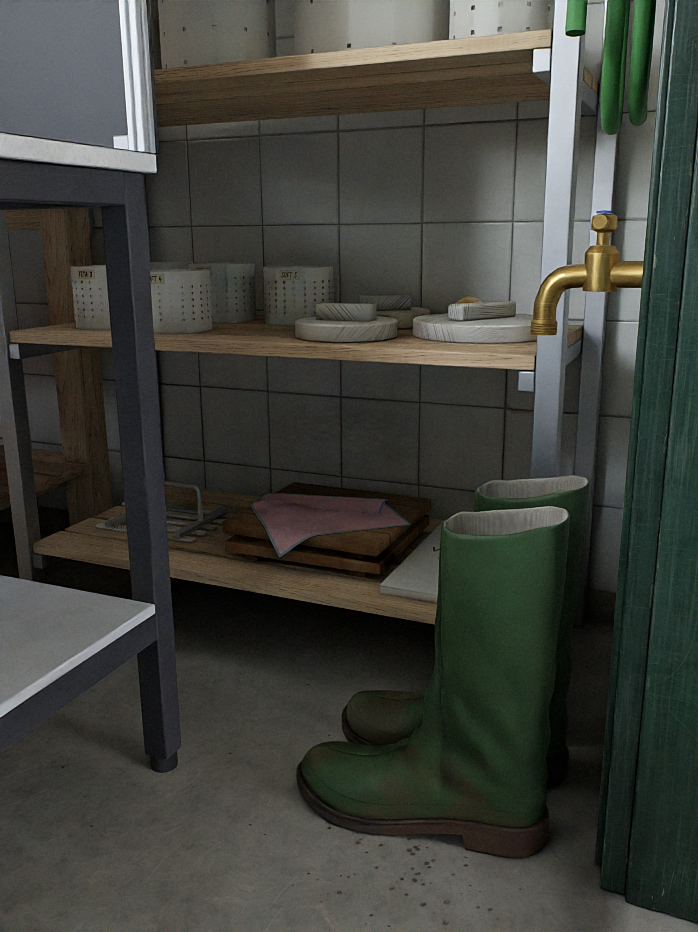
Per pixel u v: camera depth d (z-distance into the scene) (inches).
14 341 51.79
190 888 33.87
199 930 31.81
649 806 31.47
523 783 34.37
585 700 47.26
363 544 48.11
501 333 43.46
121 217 34.32
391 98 48.81
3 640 35.26
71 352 65.05
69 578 64.84
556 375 38.75
